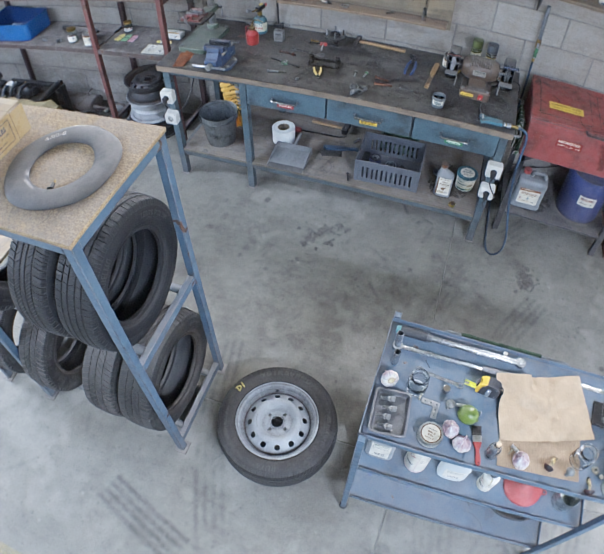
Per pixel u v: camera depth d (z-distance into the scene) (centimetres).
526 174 305.5
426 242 325.9
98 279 150.1
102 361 208.5
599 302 299.7
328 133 354.5
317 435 233.8
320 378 269.5
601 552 214.0
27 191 131.1
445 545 219.6
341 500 232.3
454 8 275.4
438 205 313.6
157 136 147.6
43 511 224.1
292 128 340.4
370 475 226.2
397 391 167.3
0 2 362.1
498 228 334.4
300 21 313.8
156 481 235.8
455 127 263.9
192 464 241.3
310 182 357.6
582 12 249.1
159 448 245.6
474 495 180.6
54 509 225.1
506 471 153.3
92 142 143.6
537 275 311.4
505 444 158.3
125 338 162.9
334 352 278.7
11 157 143.5
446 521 214.1
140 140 146.5
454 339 181.6
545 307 297.2
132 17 346.3
